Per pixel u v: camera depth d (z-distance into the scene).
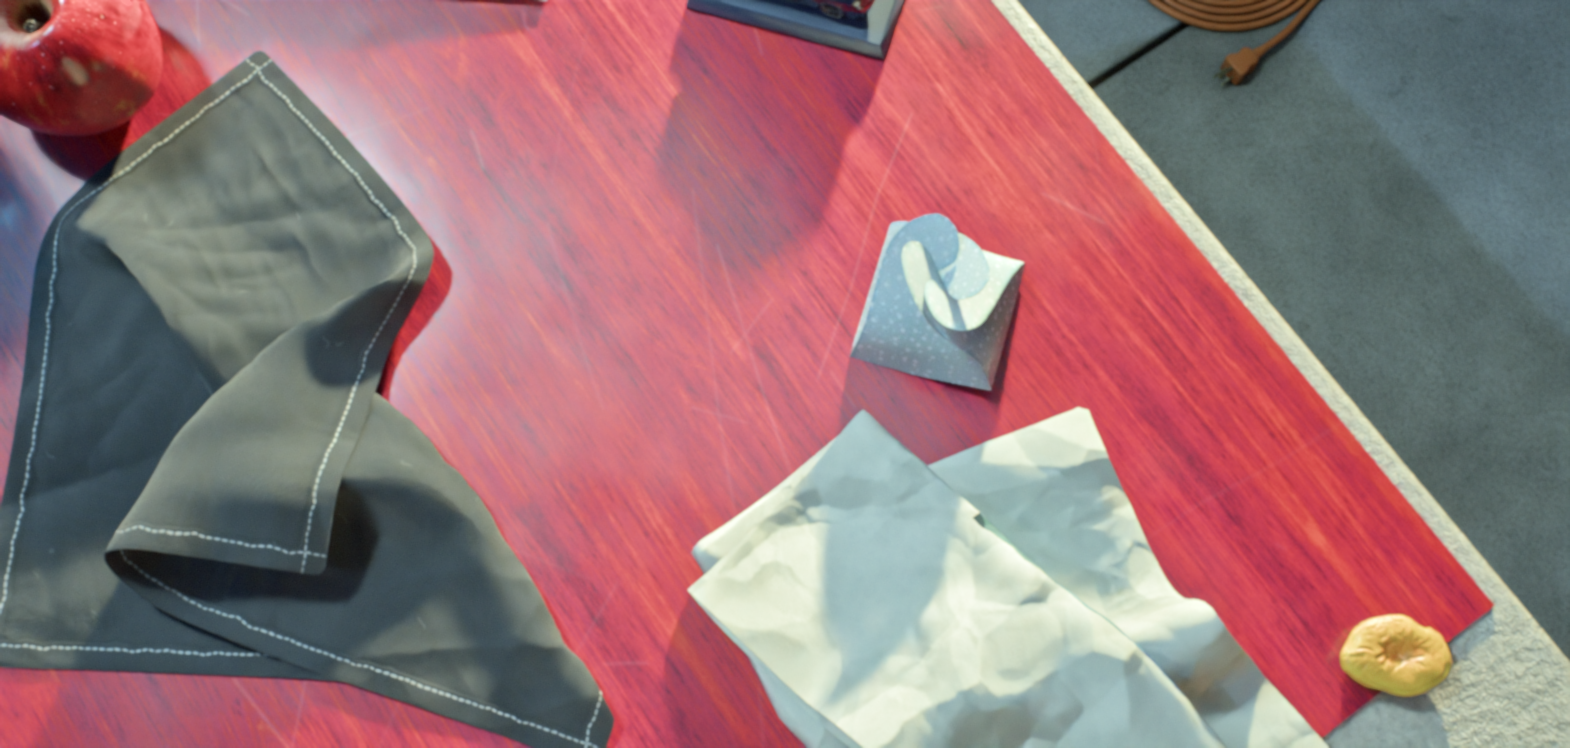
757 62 0.641
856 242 0.618
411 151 0.630
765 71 0.640
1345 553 0.581
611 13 0.648
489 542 0.574
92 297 0.610
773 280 0.613
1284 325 0.611
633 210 0.622
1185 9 1.652
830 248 0.617
